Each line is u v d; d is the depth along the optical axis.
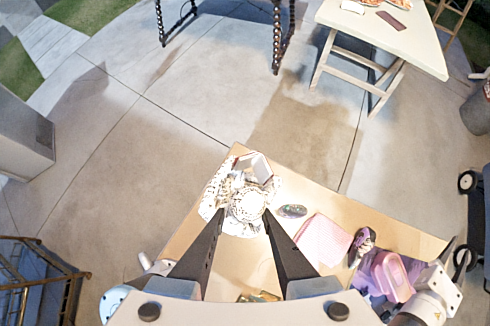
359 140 1.294
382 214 0.405
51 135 1.336
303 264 0.069
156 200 1.128
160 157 1.288
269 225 0.118
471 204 0.900
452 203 0.942
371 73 1.642
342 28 0.826
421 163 1.148
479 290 0.547
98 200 1.109
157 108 1.510
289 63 1.718
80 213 1.047
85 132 1.409
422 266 0.308
